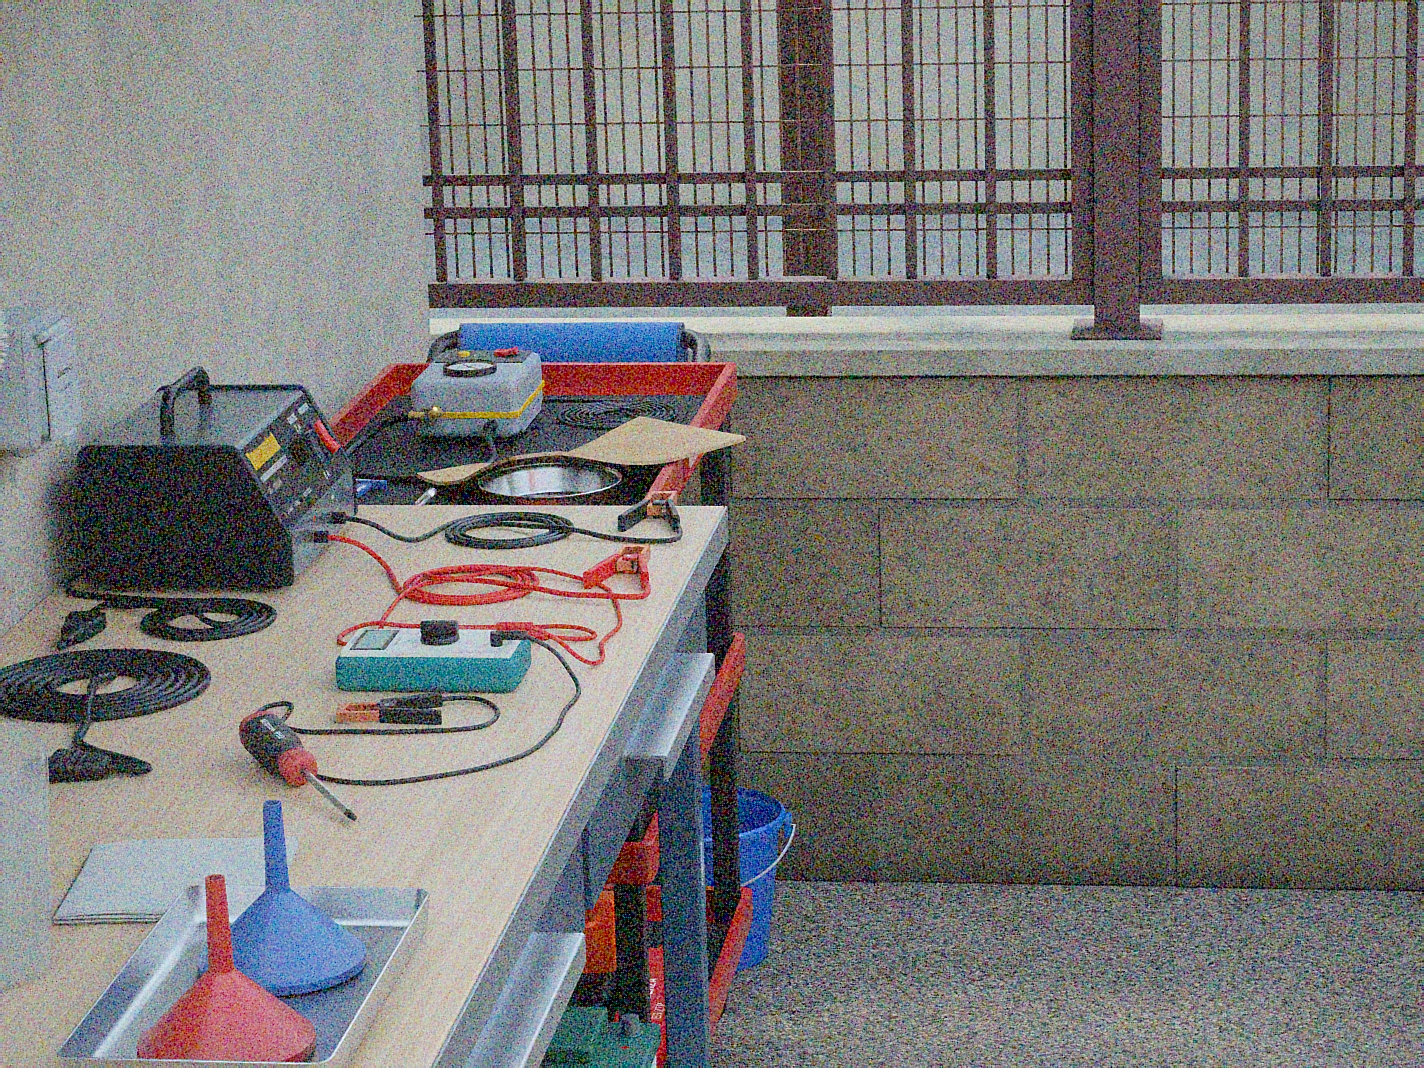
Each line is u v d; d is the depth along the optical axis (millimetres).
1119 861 4988
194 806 2706
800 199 4931
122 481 3265
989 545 4896
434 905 2485
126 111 3542
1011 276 4904
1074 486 4862
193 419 3371
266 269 4068
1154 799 4959
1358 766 4910
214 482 3254
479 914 2465
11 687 2994
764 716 5001
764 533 4934
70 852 2614
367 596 3261
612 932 4343
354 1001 2311
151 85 3625
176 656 3073
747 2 4844
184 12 3740
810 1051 4468
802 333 4950
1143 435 4831
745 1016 4584
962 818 5003
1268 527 4841
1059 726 4950
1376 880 4944
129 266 3553
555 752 2805
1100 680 4926
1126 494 4855
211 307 3845
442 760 2794
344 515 3417
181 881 2524
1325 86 4772
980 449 4863
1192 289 4850
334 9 4379
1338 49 4785
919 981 4680
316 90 4292
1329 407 4788
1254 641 4883
